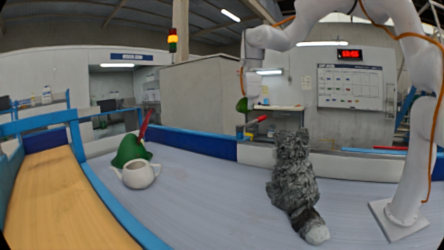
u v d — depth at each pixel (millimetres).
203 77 913
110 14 5405
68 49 2646
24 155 378
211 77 884
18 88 1616
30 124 276
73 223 179
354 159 466
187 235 336
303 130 461
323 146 3214
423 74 147
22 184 212
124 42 7550
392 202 253
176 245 302
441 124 110
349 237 252
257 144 674
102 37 6410
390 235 186
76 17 4635
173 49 1100
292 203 368
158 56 5083
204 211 431
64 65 2643
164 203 461
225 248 297
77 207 225
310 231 277
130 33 7741
